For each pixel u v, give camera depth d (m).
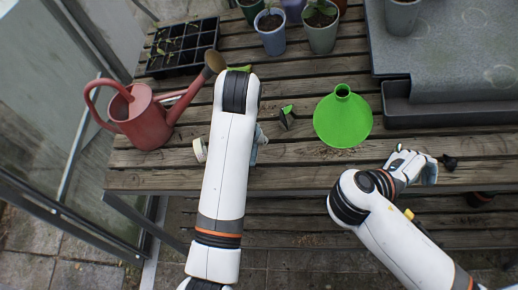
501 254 1.261
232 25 1.055
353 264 1.403
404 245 0.444
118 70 1.423
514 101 0.715
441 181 0.686
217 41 1.008
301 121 0.837
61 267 1.745
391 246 0.450
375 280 1.352
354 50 0.895
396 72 0.748
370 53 0.799
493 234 1.046
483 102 0.734
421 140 0.738
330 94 0.791
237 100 0.513
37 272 1.769
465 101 0.743
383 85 0.765
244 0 0.985
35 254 1.833
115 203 0.960
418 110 0.767
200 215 0.499
